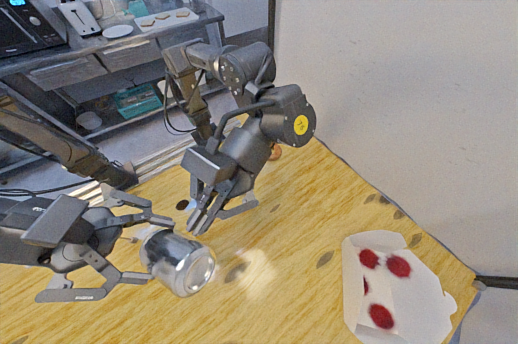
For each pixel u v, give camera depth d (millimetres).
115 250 549
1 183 1585
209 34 2209
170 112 2124
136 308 471
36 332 447
